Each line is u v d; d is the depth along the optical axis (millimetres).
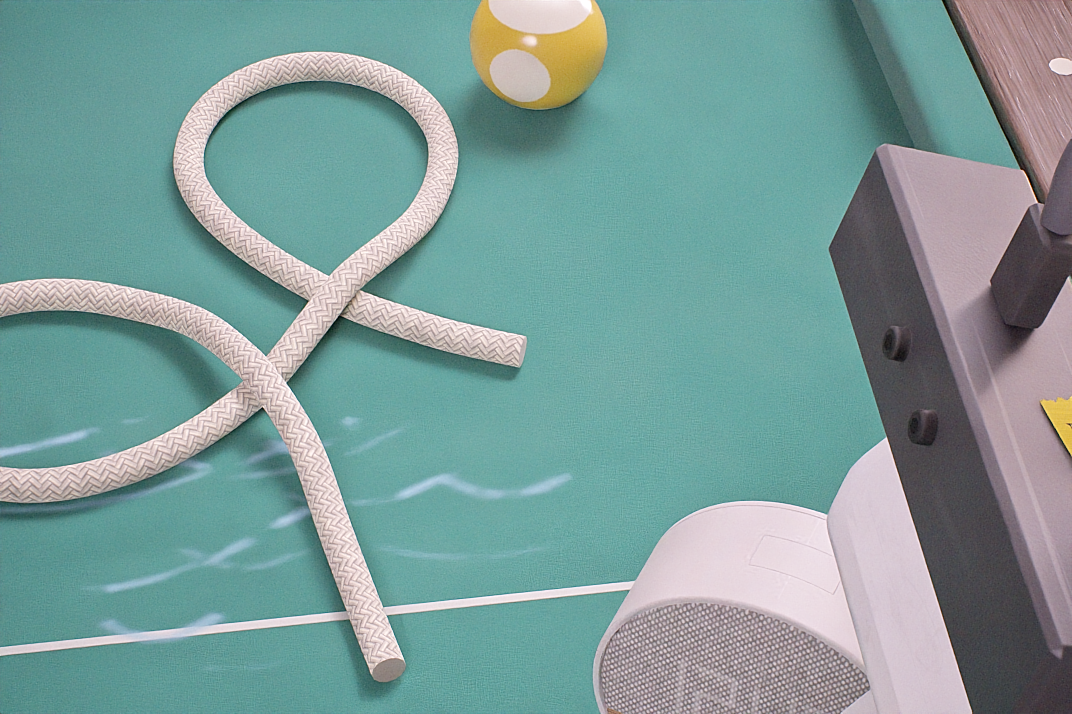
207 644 816
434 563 843
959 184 477
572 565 844
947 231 464
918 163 478
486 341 902
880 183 476
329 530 837
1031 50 979
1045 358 444
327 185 973
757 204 973
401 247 927
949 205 471
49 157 979
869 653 551
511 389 900
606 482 870
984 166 485
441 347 908
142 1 1050
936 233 463
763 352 917
